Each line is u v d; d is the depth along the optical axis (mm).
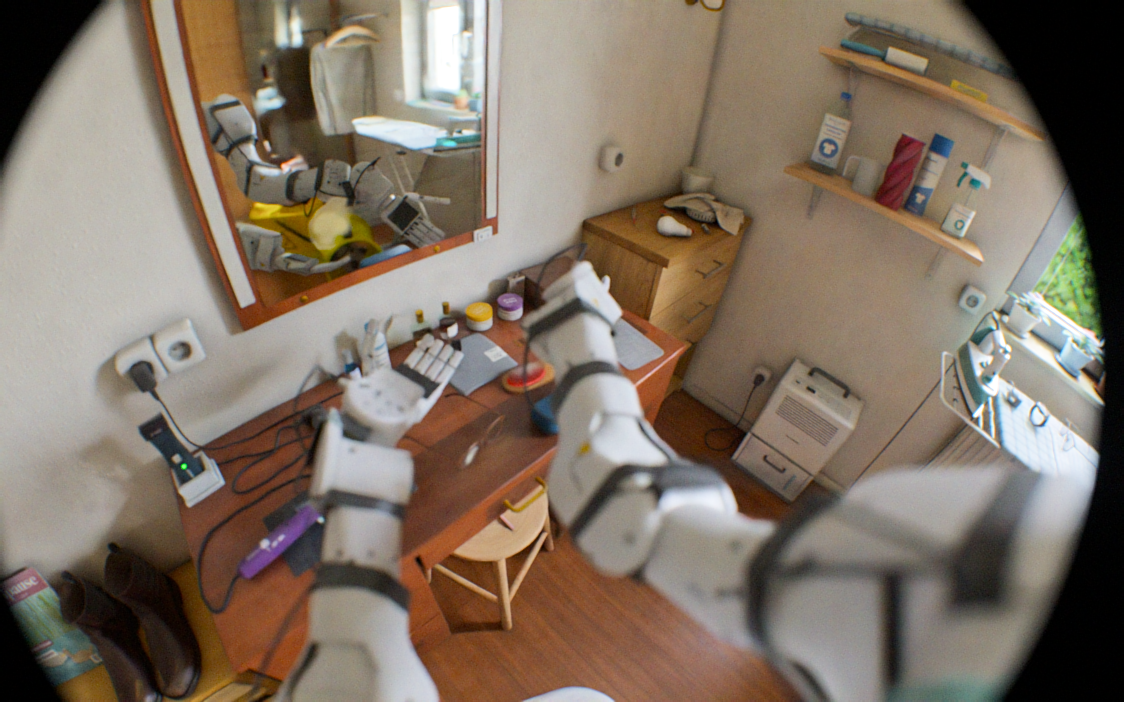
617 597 1237
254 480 646
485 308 986
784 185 1206
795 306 1373
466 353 922
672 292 1178
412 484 671
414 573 645
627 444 396
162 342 514
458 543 700
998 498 113
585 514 339
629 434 405
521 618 1177
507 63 714
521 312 1032
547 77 796
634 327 1037
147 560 686
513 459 726
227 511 595
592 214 1180
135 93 347
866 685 146
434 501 654
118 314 472
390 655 297
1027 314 762
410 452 722
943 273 930
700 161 1389
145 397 561
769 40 990
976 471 148
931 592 112
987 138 675
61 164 320
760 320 1509
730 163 1309
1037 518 89
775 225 1297
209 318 592
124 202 409
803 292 1326
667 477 323
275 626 477
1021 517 94
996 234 762
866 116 906
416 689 293
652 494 298
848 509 124
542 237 1086
